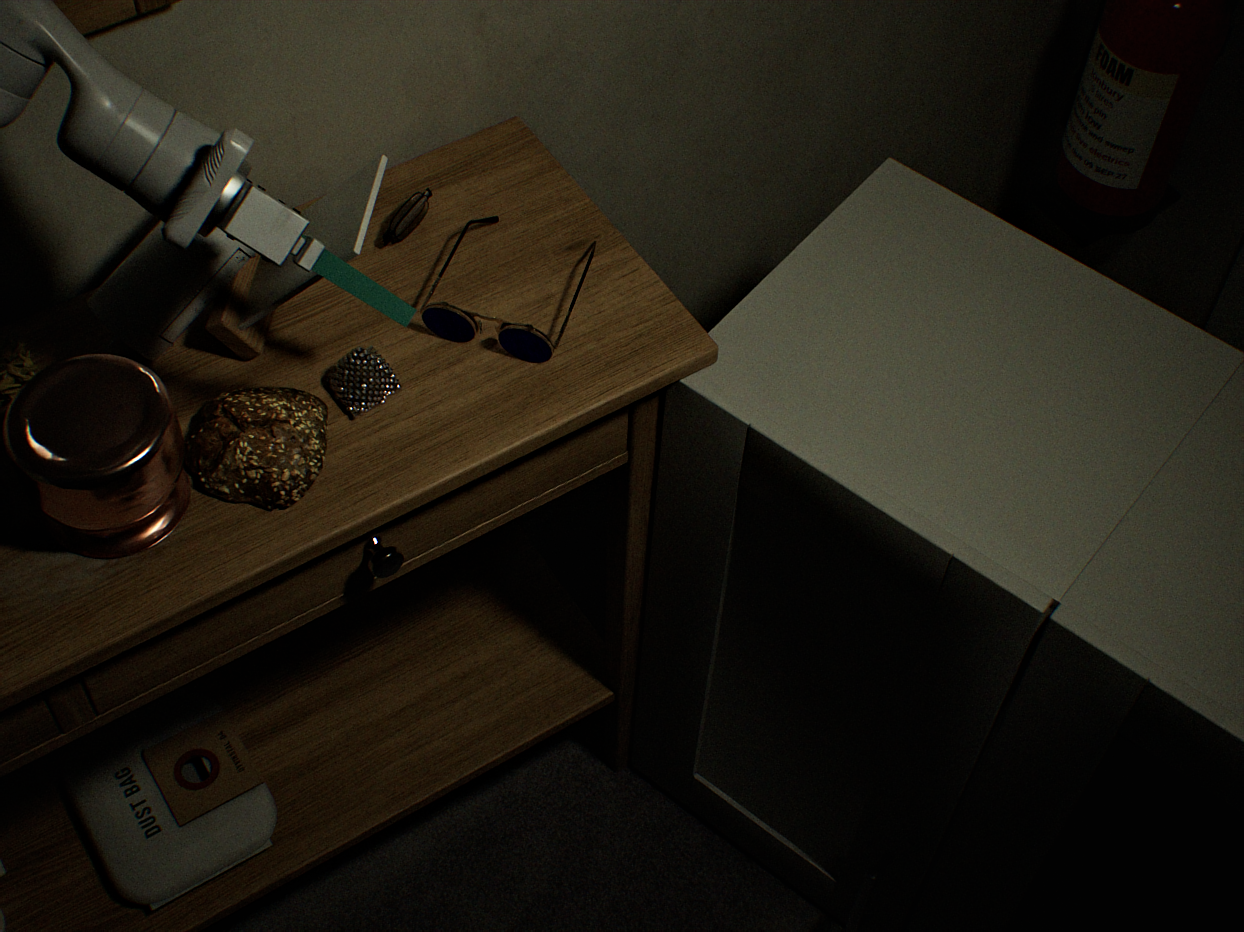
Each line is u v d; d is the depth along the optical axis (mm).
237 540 1352
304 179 1580
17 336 1427
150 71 1398
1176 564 1394
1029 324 1539
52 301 1515
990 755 1549
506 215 1568
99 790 1836
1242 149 1972
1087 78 1926
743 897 2026
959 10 1965
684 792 2055
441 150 1616
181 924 1786
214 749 1863
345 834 1849
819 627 1614
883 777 1707
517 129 1635
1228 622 1363
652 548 1715
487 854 2051
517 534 2083
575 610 2021
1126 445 1463
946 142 2150
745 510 1566
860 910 1837
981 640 1442
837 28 1862
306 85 1501
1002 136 2215
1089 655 1357
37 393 1295
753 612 1678
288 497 1361
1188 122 1927
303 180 1580
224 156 1170
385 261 1531
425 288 1513
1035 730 1476
